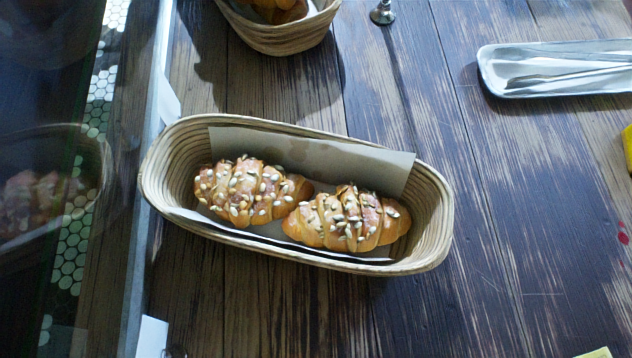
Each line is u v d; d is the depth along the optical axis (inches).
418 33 24.34
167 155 17.63
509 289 17.76
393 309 17.35
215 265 18.10
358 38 24.10
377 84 22.61
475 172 20.27
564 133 21.35
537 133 21.33
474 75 22.98
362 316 17.21
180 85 22.44
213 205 17.49
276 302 17.42
